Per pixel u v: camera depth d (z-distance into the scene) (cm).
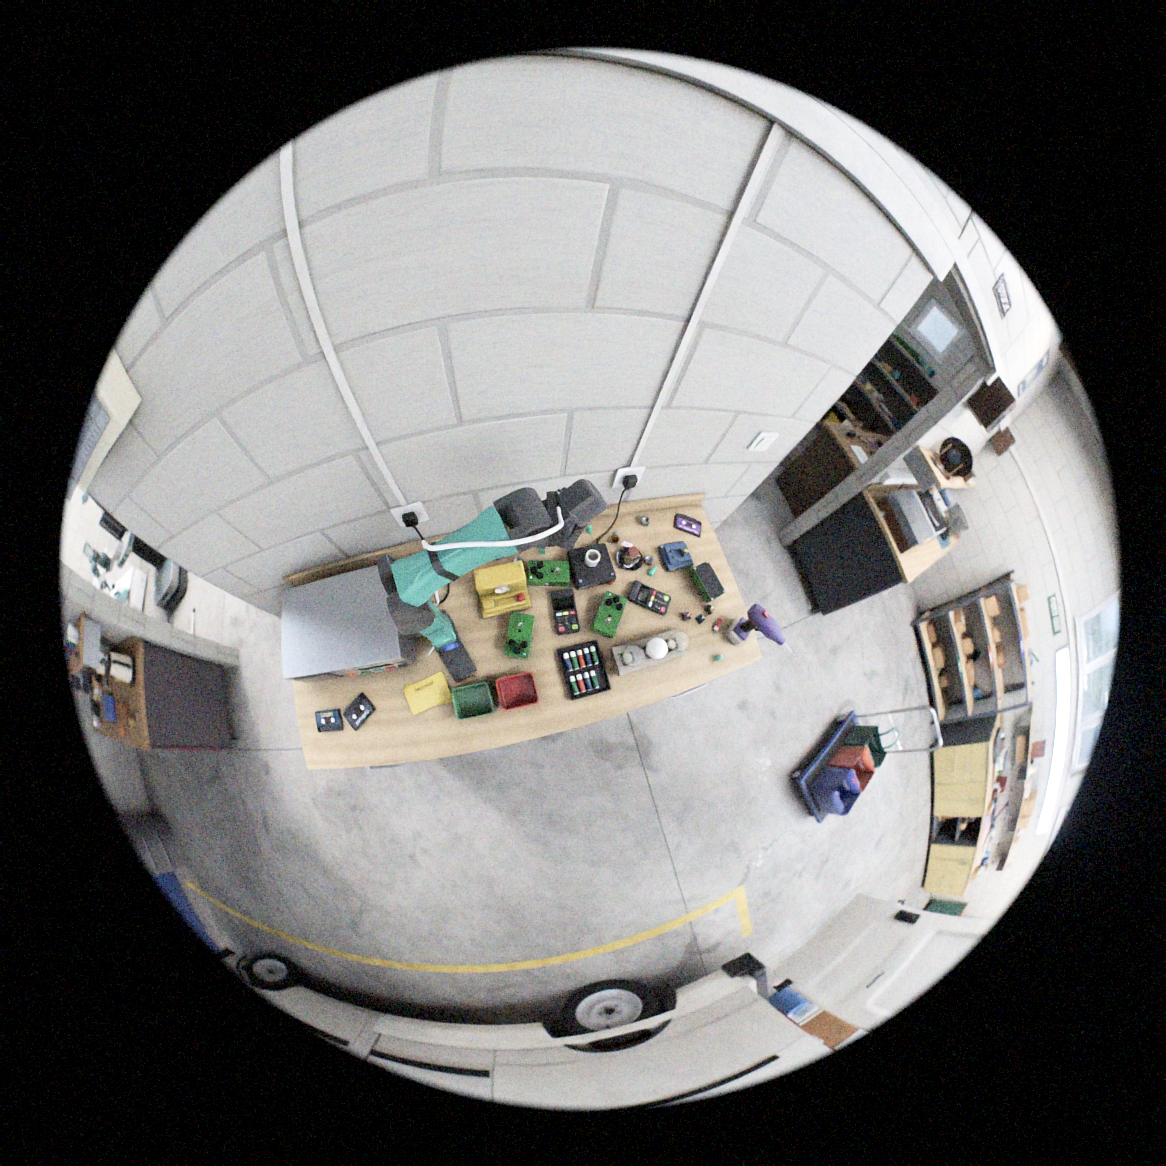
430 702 75.2
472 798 137.9
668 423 70.3
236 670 124.9
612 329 43.2
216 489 34.1
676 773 159.4
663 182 18.1
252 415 28.7
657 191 19.7
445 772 140.5
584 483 45.9
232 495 38.5
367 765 65.3
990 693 139.3
